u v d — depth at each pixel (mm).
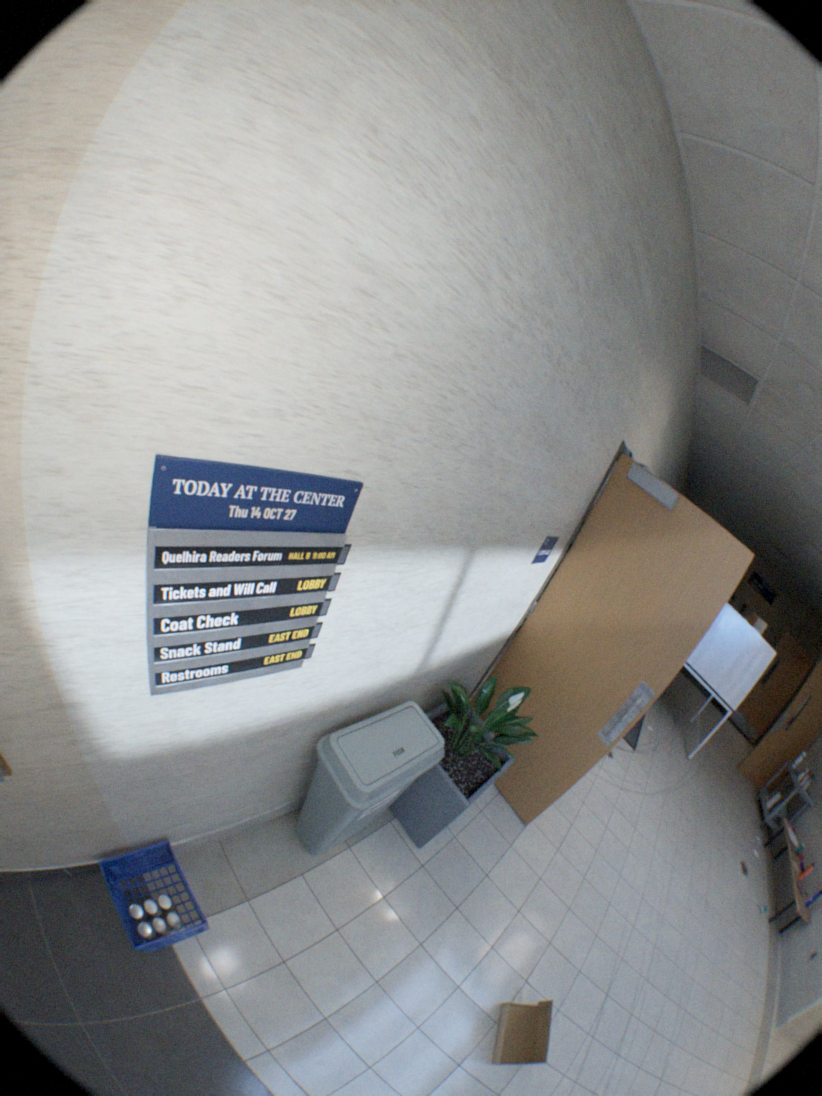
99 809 607
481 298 629
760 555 6741
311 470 613
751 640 3092
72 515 344
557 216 600
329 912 1149
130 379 329
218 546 542
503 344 744
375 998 850
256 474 529
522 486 1182
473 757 1749
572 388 1056
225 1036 441
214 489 491
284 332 443
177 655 585
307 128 271
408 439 727
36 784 412
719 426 2993
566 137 462
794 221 468
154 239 253
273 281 388
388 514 815
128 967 461
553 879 1691
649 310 1144
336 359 523
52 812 470
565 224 628
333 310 470
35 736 391
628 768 2953
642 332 1202
